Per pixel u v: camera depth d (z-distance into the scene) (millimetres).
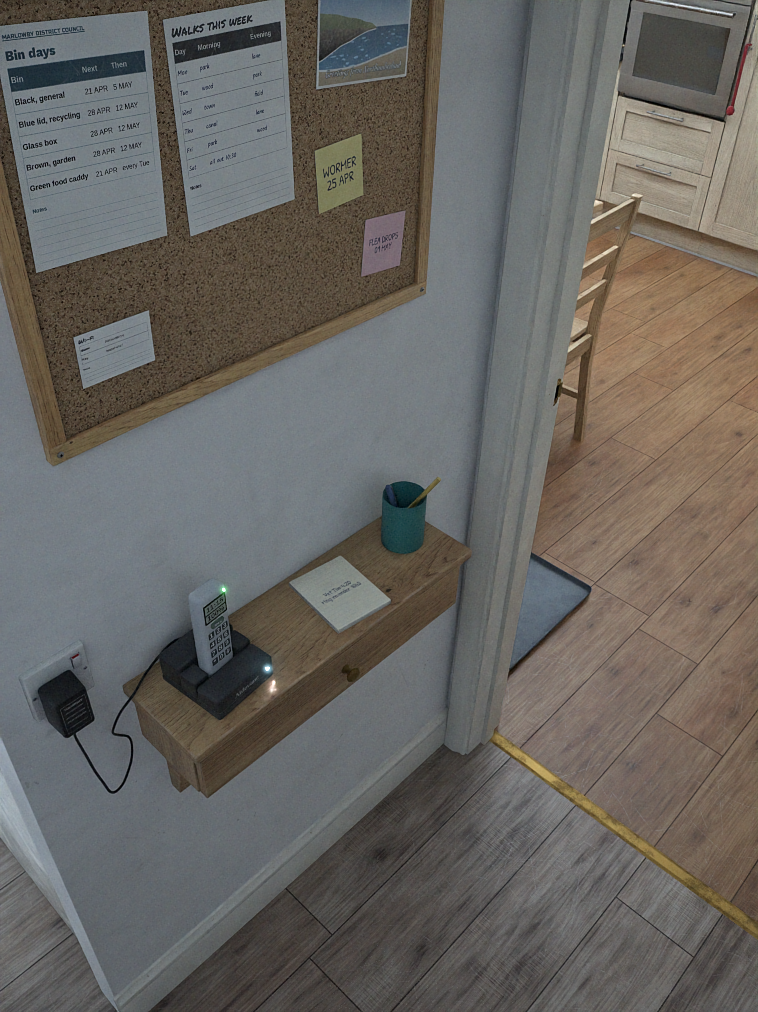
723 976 1738
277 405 1157
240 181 930
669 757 2150
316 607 1295
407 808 2023
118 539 1055
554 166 1243
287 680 1197
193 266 938
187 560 1166
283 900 1843
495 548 1708
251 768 1550
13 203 760
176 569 1158
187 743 1113
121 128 801
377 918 1819
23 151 744
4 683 1024
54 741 1135
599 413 3360
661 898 1866
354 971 1732
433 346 1362
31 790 1145
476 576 1770
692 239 4565
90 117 774
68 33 724
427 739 2076
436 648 1905
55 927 1779
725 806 2046
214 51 834
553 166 1243
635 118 4422
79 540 1009
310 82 938
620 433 3257
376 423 1344
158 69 801
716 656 2412
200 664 1156
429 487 1349
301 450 1238
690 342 3832
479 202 1277
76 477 964
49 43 717
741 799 2061
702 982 1729
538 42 1153
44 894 1808
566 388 3140
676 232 4610
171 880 1524
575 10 1113
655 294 4201
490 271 1383
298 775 1699
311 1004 1680
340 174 1033
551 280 1377
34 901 1820
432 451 1507
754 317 4047
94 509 1005
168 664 1152
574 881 1893
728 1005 1694
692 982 1728
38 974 1704
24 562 964
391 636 1372
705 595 2599
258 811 1645
